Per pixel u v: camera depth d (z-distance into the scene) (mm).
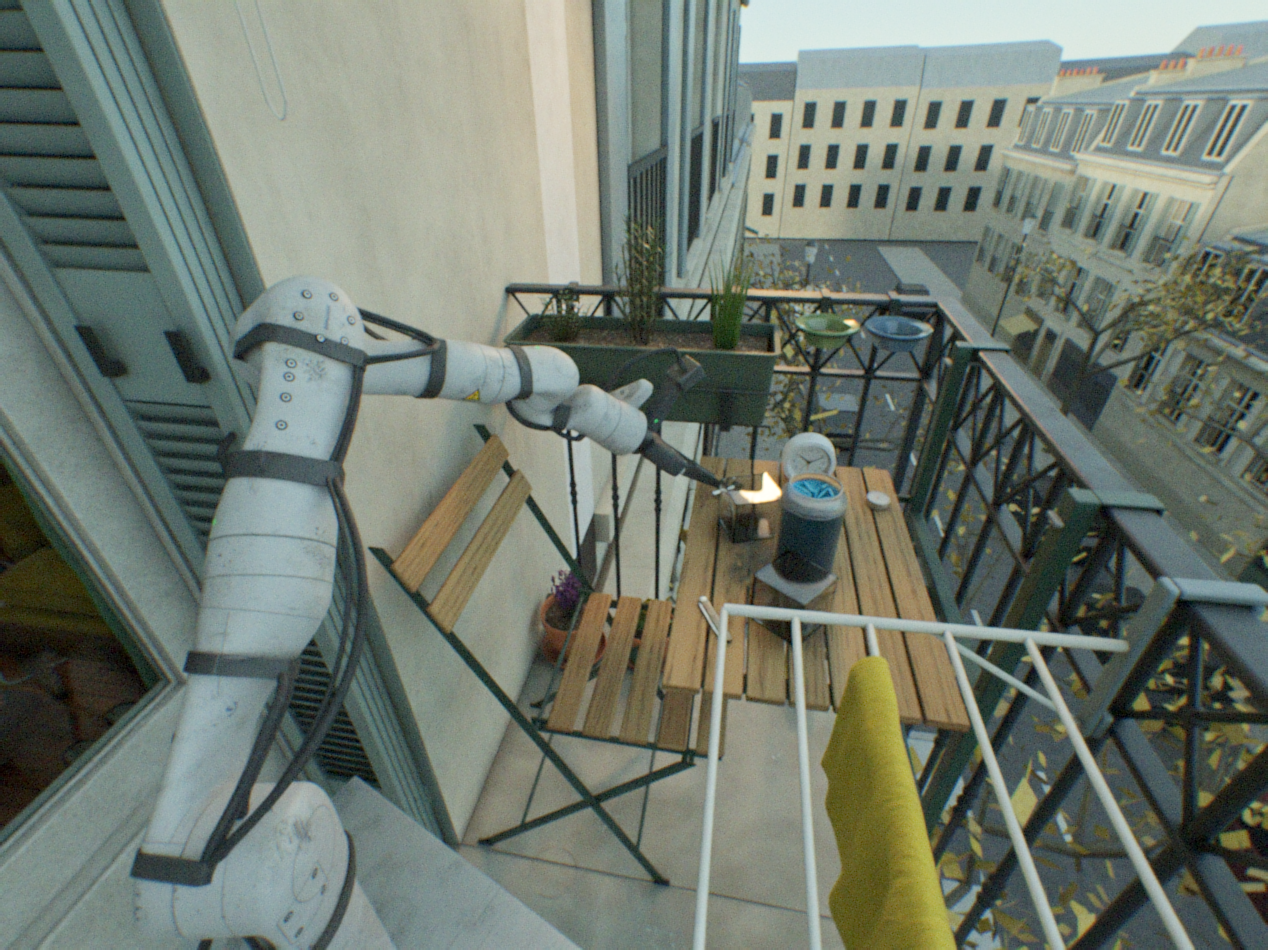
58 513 690
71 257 584
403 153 851
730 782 1380
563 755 1446
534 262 1418
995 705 730
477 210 1098
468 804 1301
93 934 773
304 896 411
